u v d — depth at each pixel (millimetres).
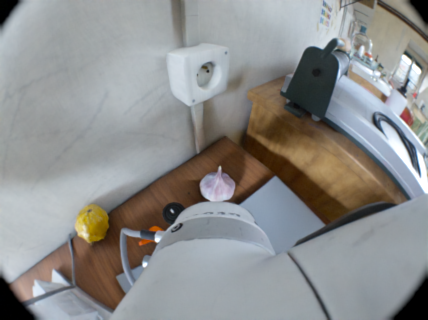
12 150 59
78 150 142
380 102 251
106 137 165
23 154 76
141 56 134
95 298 112
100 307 95
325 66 165
